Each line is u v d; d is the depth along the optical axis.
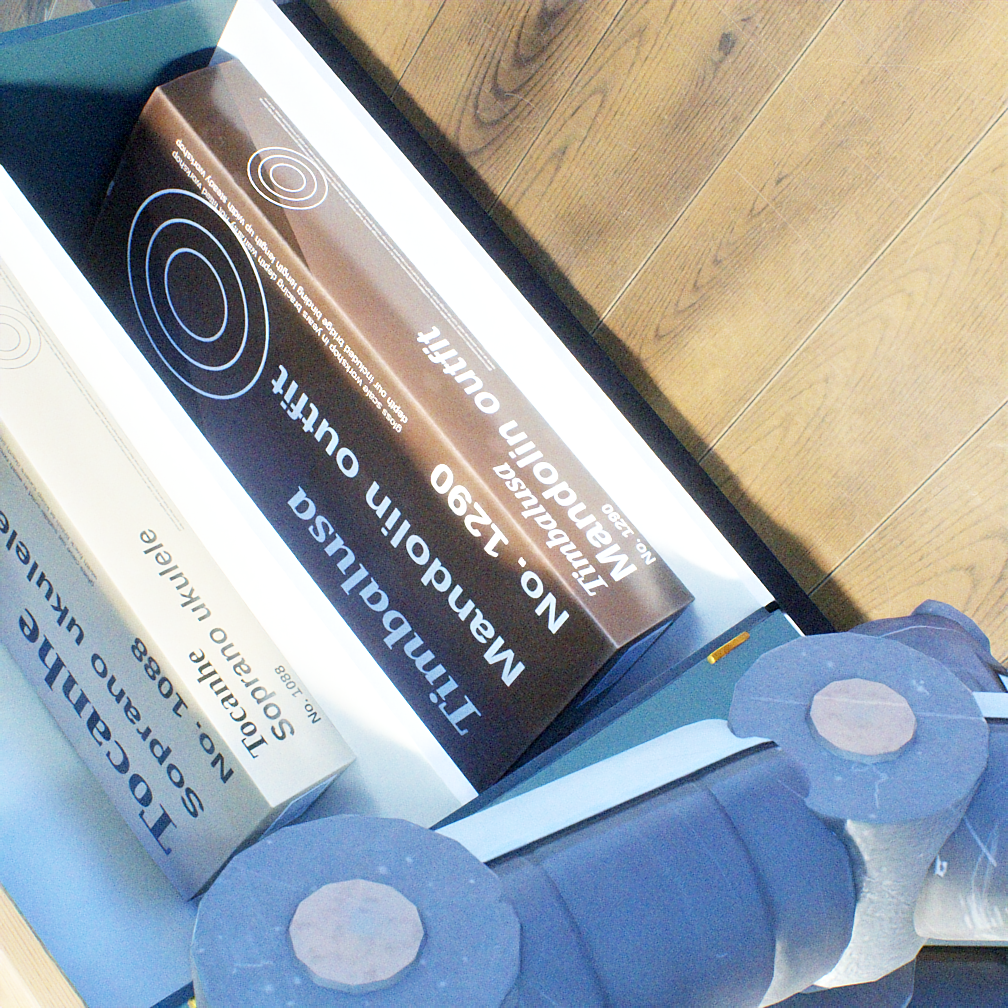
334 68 1.878
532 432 1.726
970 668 0.150
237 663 1.488
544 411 1.742
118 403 1.548
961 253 1.508
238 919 0.100
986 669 0.151
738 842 0.107
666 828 0.106
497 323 1.743
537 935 0.101
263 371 1.823
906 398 1.597
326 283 1.725
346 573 1.848
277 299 1.769
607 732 1.470
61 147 1.833
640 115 1.681
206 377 1.891
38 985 1.147
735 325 1.695
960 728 0.114
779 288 1.647
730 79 1.600
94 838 1.766
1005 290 1.492
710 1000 0.106
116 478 1.528
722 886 0.105
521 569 1.672
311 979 0.097
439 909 0.101
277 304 1.772
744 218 1.645
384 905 0.100
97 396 1.563
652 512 1.695
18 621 1.613
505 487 1.674
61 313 1.560
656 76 1.653
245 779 1.448
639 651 1.720
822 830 0.108
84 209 1.966
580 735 1.482
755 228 1.641
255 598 1.512
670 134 1.666
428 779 1.442
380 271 1.762
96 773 1.614
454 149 1.853
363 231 1.784
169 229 1.846
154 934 1.737
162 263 1.874
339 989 0.096
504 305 1.728
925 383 1.578
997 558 1.590
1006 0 1.396
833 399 1.650
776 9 1.542
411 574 1.780
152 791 1.557
